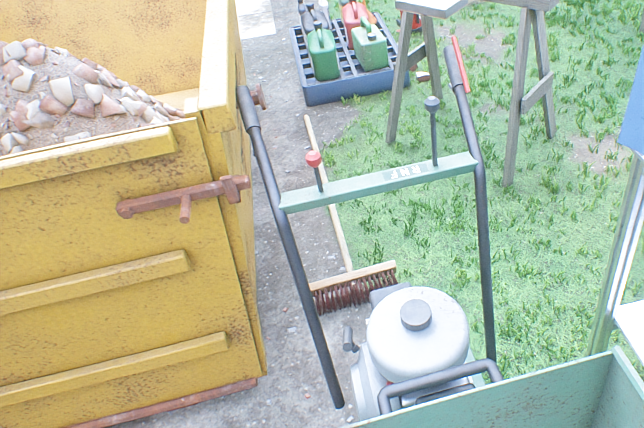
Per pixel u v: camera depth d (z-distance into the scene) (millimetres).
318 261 2064
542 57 2194
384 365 1004
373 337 1041
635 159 1156
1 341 1263
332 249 2107
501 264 1970
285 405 1624
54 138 2145
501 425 972
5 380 1346
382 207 2272
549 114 2429
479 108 2811
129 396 1501
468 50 3339
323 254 2091
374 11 3931
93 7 2900
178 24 2994
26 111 2087
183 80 3059
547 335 1727
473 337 1743
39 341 1293
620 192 2215
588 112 2686
